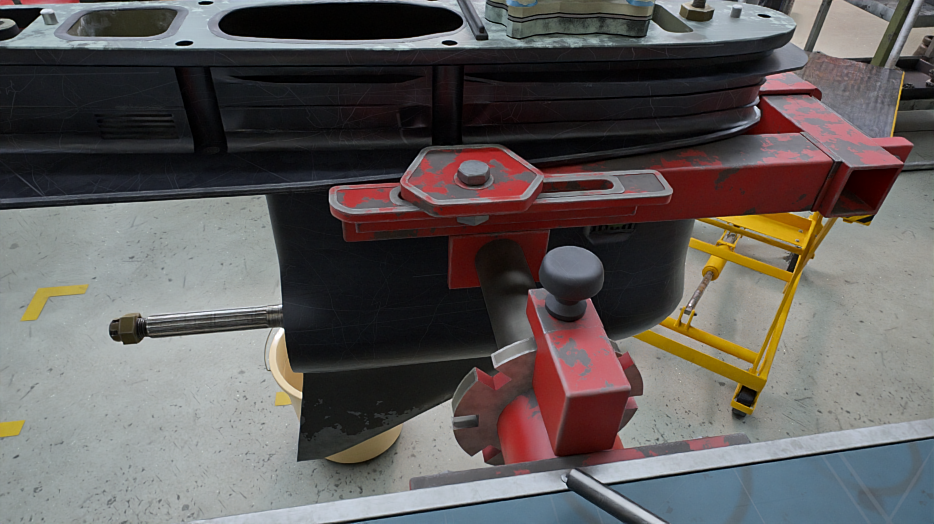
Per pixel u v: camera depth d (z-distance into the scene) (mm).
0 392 1410
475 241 473
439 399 721
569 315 313
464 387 350
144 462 1285
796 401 1473
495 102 445
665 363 1553
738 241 1973
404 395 702
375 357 576
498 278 443
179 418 1373
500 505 281
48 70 394
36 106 407
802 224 1840
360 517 274
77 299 1657
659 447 314
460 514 277
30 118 415
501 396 355
